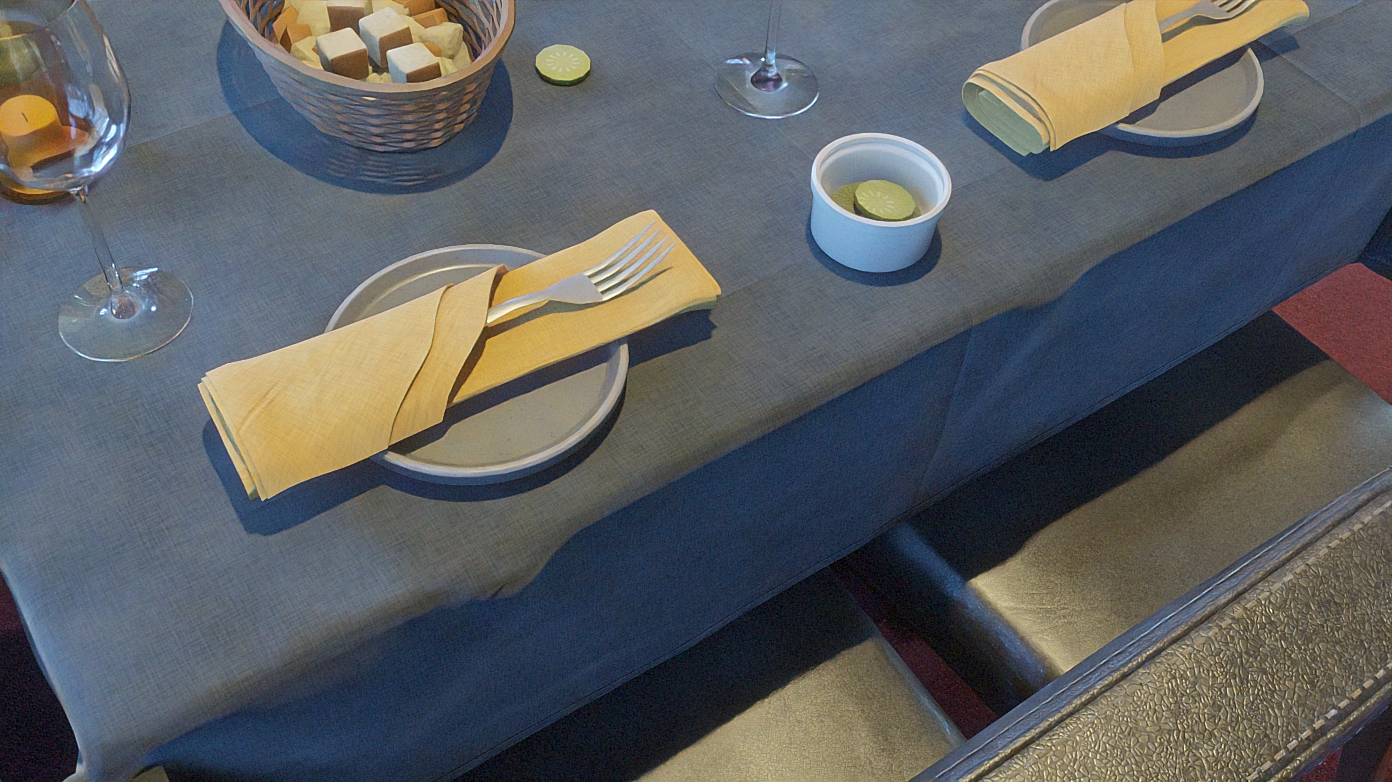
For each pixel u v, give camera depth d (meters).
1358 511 0.497
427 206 0.833
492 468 0.686
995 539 1.028
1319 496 1.071
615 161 0.869
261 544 0.672
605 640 0.799
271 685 0.633
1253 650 0.455
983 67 0.889
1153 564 1.020
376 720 0.698
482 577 0.673
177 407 0.723
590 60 0.927
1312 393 1.139
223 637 0.638
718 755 0.905
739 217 0.843
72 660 0.626
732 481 0.760
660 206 0.845
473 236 0.818
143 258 0.791
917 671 1.493
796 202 0.854
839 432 0.796
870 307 0.800
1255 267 1.020
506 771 0.890
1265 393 1.137
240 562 0.665
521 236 0.821
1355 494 0.509
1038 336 0.871
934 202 0.820
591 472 0.712
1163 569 1.018
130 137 0.857
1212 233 0.923
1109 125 0.894
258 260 0.795
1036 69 0.889
